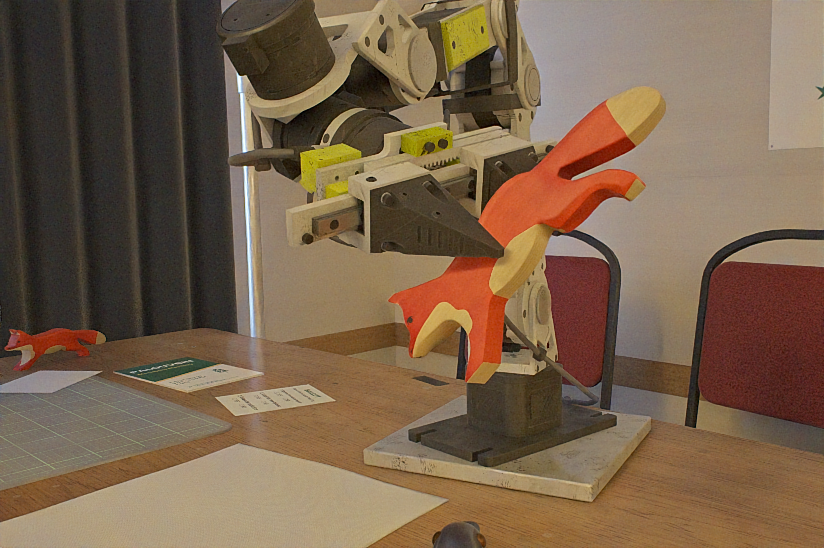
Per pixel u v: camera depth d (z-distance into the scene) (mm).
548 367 876
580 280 1888
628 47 2121
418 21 689
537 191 424
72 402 1131
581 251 2281
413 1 2669
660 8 2048
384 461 838
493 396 859
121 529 701
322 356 1417
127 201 1900
